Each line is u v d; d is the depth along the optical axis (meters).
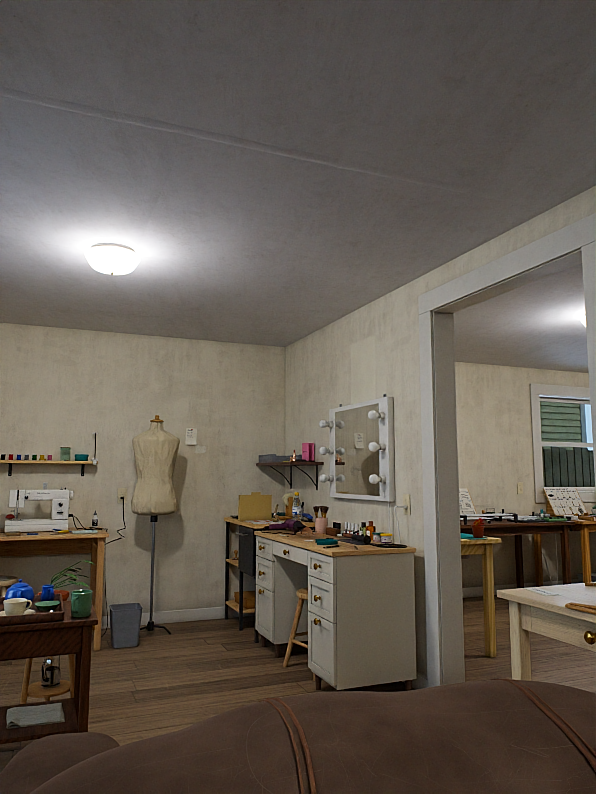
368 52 1.631
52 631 2.362
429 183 2.358
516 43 1.595
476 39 1.581
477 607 5.350
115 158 2.182
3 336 4.553
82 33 1.564
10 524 4.099
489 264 2.899
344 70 1.703
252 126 1.979
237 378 5.195
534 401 6.349
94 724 2.820
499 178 2.319
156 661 3.773
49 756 1.062
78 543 4.508
